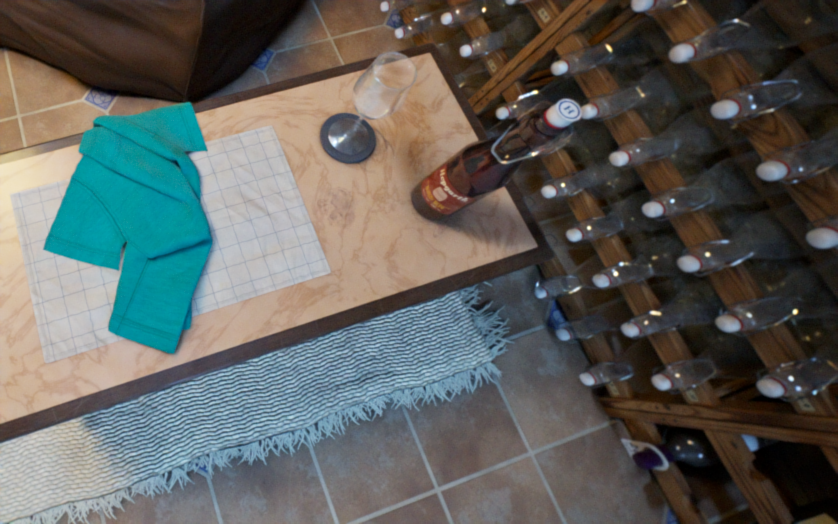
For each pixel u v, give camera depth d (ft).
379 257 2.259
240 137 2.448
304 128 2.481
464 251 2.281
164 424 3.182
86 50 3.653
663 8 2.310
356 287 2.207
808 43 2.289
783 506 2.453
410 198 2.365
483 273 2.258
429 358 3.376
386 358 3.367
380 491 3.112
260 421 3.205
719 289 2.419
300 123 2.490
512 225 2.333
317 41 4.313
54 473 3.066
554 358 3.430
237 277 2.203
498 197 2.381
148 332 2.089
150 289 2.146
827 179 1.928
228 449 3.143
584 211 3.040
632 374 3.072
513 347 3.447
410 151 2.454
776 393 2.114
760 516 2.536
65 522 3.002
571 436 3.262
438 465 3.174
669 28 2.309
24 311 2.126
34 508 2.998
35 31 3.609
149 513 3.032
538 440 3.244
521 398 3.332
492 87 3.478
